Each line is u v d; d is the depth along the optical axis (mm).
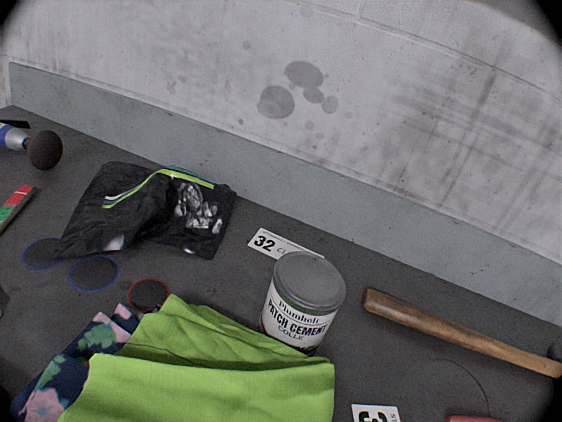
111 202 415
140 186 406
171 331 252
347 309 365
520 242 427
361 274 427
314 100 437
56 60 551
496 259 421
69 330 253
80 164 479
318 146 467
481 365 335
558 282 401
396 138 424
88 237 327
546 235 408
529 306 435
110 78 531
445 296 431
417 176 438
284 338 279
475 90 362
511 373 332
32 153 403
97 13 478
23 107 600
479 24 327
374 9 360
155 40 470
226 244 408
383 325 357
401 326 362
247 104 472
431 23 346
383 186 462
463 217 442
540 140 358
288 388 228
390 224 453
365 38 379
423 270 470
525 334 399
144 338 243
